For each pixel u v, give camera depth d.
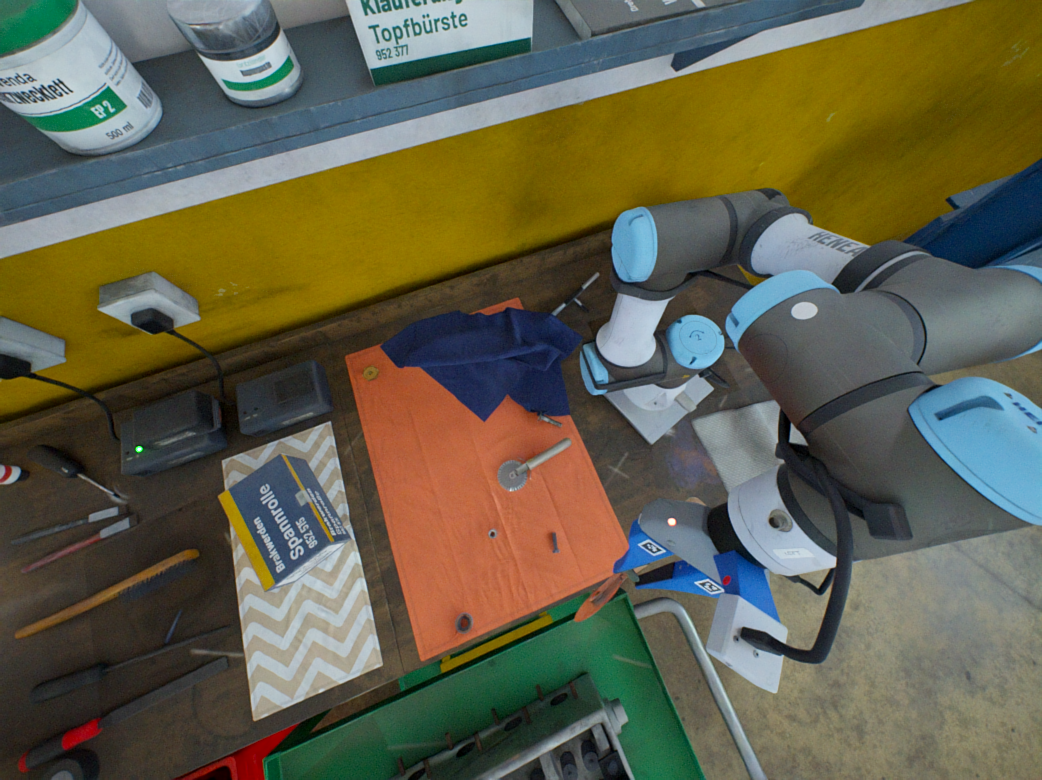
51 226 0.440
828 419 0.186
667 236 0.345
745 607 0.207
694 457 0.705
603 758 0.510
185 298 0.585
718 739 1.248
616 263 0.402
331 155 0.488
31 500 0.674
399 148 0.513
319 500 0.637
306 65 0.341
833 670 1.316
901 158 1.093
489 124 0.530
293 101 0.324
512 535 0.655
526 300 0.825
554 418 0.730
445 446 0.710
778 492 0.211
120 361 0.674
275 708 0.568
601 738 0.521
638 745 0.617
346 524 0.656
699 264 0.371
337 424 0.725
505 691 0.642
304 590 0.624
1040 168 0.599
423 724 0.626
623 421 0.729
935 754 1.234
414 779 0.580
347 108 0.305
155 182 0.301
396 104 0.316
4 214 0.282
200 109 0.320
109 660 0.589
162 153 0.285
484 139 0.548
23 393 0.655
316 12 0.361
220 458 0.701
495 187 0.636
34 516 0.664
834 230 1.425
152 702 0.563
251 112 0.319
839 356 0.186
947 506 0.148
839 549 0.161
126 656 0.591
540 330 0.793
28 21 0.230
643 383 0.575
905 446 0.158
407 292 0.804
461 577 0.631
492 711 0.617
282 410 0.681
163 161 0.290
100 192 0.293
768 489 0.218
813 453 0.201
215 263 0.567
